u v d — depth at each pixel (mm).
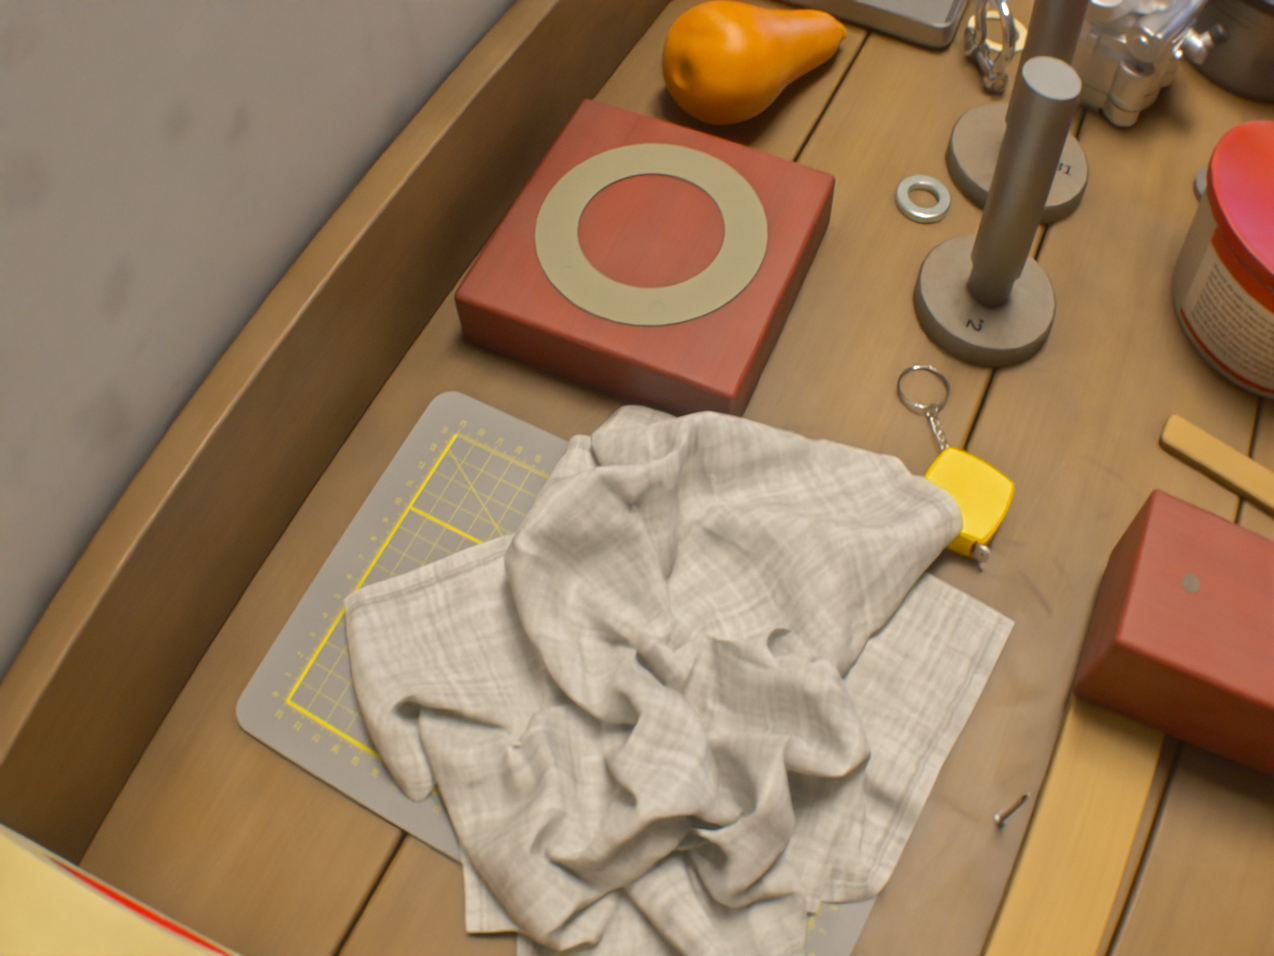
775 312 518
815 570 461
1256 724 393
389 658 462
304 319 459
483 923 416
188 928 415
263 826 443
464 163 530
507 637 477
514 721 453
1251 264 468
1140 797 423
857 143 613
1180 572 407
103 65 325
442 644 471
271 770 455
